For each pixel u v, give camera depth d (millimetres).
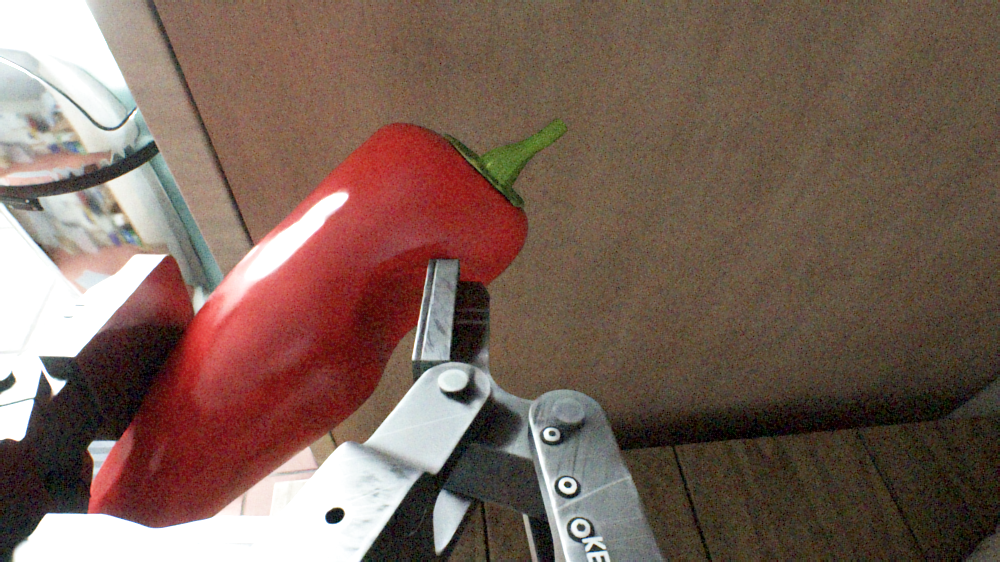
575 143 223
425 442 86
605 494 79
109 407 111
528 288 288
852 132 233
